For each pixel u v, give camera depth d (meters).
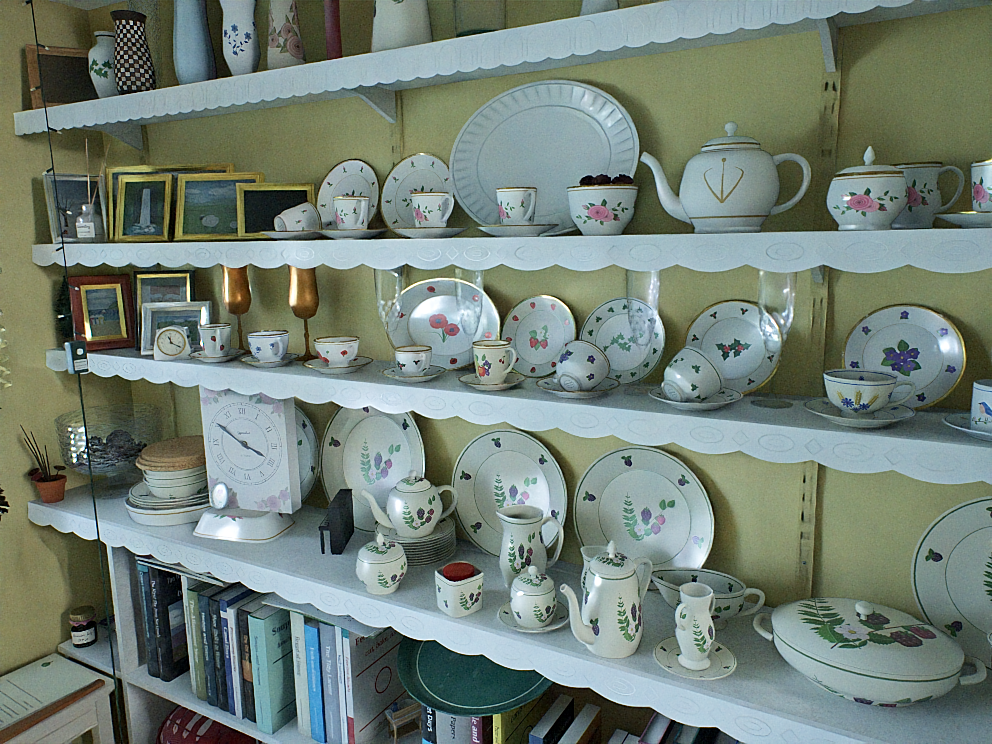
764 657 1.137
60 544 1.971
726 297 1.248
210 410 1.645
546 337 1.408
